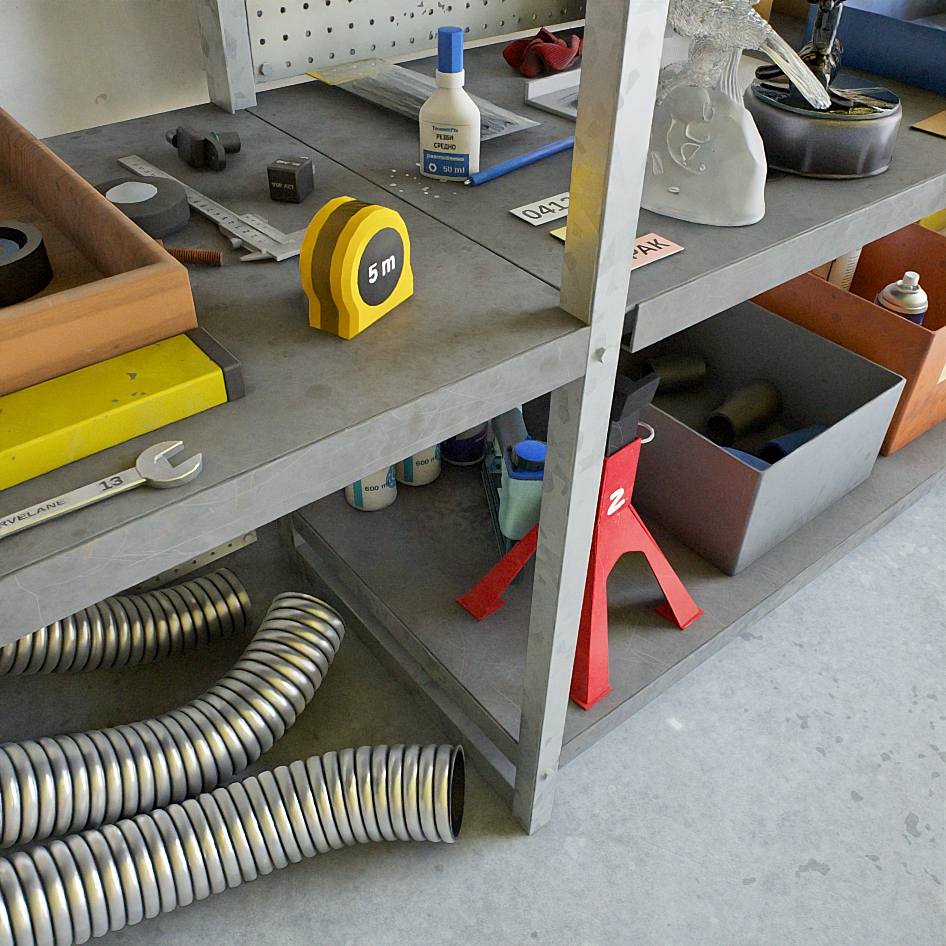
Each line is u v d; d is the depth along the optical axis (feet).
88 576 1.379
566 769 3.362
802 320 4.202
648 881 3.040
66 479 1.457
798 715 3.560
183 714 3.131
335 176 2.414
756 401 4.065
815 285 4.073
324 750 3.403
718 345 4.380
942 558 4.243
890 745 3.460
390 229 1.753
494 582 3.291
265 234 2.091
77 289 1.532
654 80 1.592
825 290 4.041
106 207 1.783
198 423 1.576
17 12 2.604
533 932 2.905
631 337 1.977
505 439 3.397
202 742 3.071
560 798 3.271
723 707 3.584
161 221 2.076
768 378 4.223
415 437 1.689
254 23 2.789
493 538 3.680
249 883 3.008
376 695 3.598
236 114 2.772
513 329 1.834
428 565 3.557
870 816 3.232
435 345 1.783
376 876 3.037
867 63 3.227
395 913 2.943
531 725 2.800
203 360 1.603
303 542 4.030
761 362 4.218
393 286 1.834
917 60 3.089
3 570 1.301
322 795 2.943
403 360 1.740
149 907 2.731
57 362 1.552
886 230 2.474
